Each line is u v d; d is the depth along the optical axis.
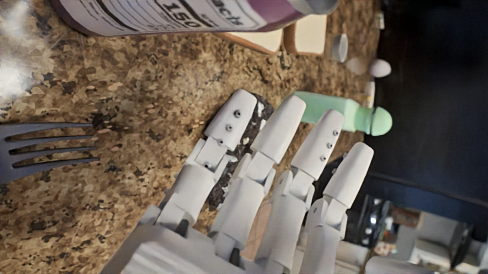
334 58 0.465
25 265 0.134
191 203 0.099
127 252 0.064
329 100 0.332
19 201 0.128
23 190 0.129
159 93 0.191
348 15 0.489
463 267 2.537
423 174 0.782
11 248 0.127
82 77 0.144
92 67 0.147
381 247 3.033
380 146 0.849
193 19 0.084
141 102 0.180
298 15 0.080
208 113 0.237
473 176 0.696
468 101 0.682
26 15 0.111
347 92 0.575
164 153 0.207
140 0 0.083
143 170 0.194
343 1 0.453
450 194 0.748
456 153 0.719
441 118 0.733
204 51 0.216
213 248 0.086
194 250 0.077
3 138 0.111
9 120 0.117
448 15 0.675
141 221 0.082
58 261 0.152
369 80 0.748
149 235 0.073
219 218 0.103
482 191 0.684
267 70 0.297
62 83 0.135
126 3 0.088
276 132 0.122
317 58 0.403
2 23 0.104
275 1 0.070
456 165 0.722
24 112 0.122
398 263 0.095
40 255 0.142
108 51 0.153
